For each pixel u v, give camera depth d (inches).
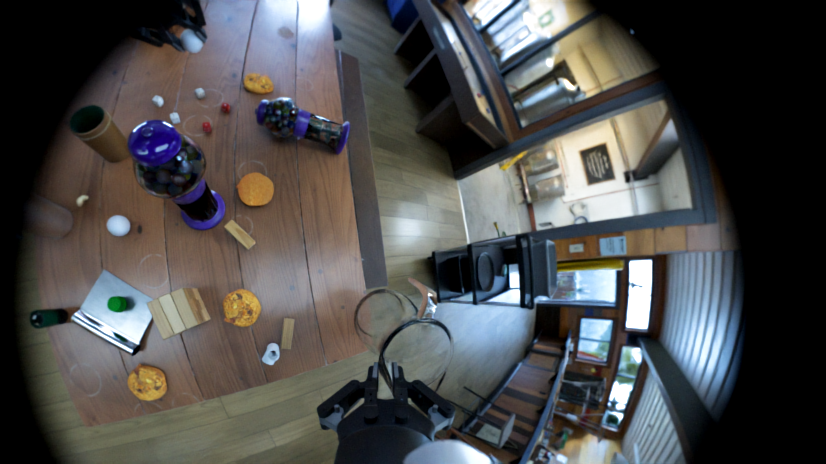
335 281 18.80
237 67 10.50
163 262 10.13
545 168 125.08
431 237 69.80
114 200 7.16
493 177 110.32
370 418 5.07
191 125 9.70
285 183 15.40
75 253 5.65
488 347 102.48
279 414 40.46
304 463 43.27
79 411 5.18
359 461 3.16
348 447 3.70
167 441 24.44
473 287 51.31
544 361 130.65
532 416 80.73
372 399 6.08
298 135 14.08
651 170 59.13
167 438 24.58
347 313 19.63
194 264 11.61
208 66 8.90
